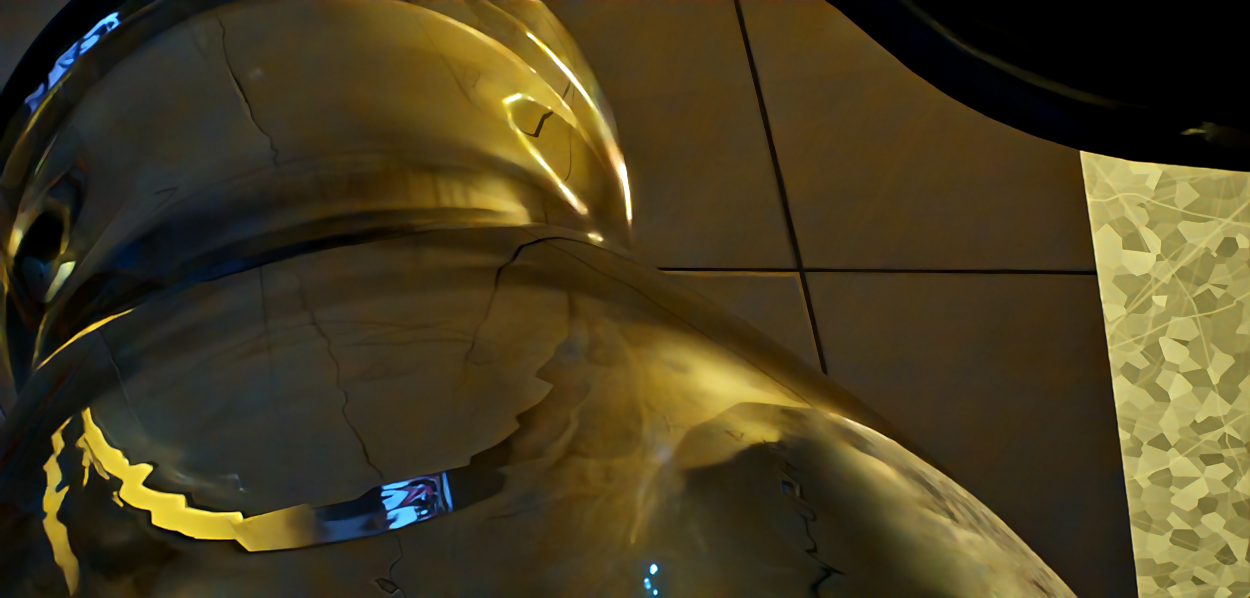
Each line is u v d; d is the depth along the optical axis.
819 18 1.280
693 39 1.325
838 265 1.386
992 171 1.298
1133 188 0.267
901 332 1.401
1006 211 1.311
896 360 1.417
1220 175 0.260
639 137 1.386
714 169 1.379
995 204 1.311
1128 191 0.267
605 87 1.373
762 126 1.345
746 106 1.340
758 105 1.338
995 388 1.398
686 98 1.354
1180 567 0.301
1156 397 0.284
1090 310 1.332
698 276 1.437
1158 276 0.273
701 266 1.431
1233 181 0.260
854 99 1.305
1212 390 0.280
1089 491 1.419
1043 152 1.275
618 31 1.342
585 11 1.343
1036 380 1.381
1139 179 0.265
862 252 1.373
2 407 1.831
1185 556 0.299
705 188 1.391
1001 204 1.310
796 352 1.444
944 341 1.392
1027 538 1.465
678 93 1.354
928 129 1.298
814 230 1.377
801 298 1.415
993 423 1.416
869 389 1.440
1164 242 0.269
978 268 1.345
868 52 1.281
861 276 1.386
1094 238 0.273
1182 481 0.291
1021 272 1.338
